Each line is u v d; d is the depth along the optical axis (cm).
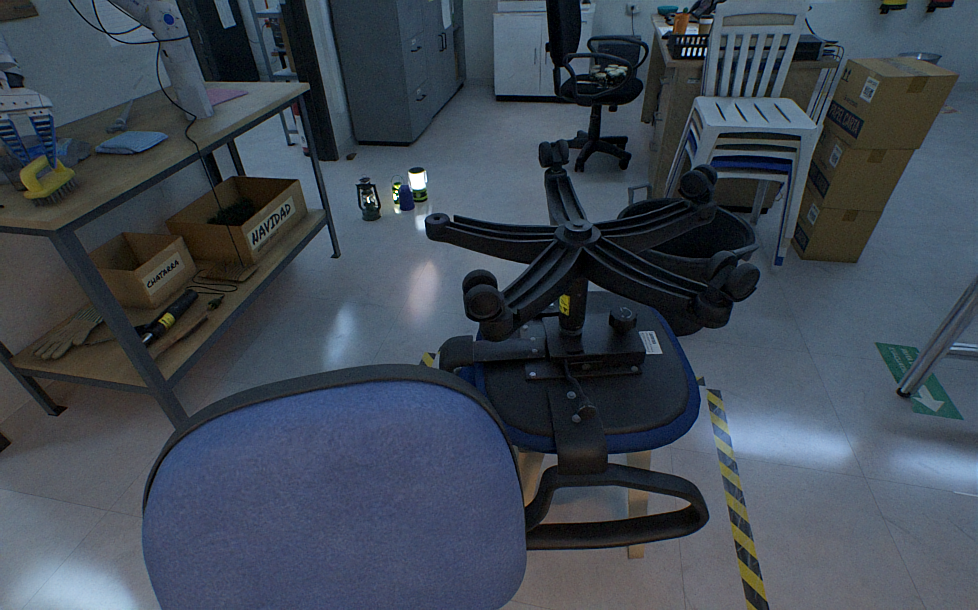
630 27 432.1
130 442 158.8
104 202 118.7
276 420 47.0
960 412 155.2
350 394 49.2
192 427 48.4
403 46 320.8
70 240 114.8
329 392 49.4
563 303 93.8
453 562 54.6
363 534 50.8
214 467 45.7
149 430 162.4
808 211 222.1
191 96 159.2
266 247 199.3
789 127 185.8
